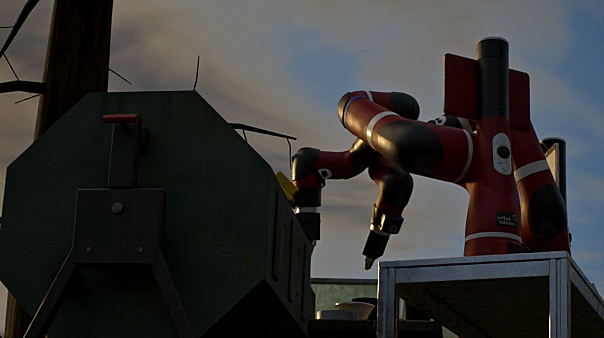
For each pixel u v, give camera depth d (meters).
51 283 2.268
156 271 2.155
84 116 2.342
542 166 3.322
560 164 3.549
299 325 2.672
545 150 3.638
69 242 2.283
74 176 2.315
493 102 2.848
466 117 2.872
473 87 2.891
